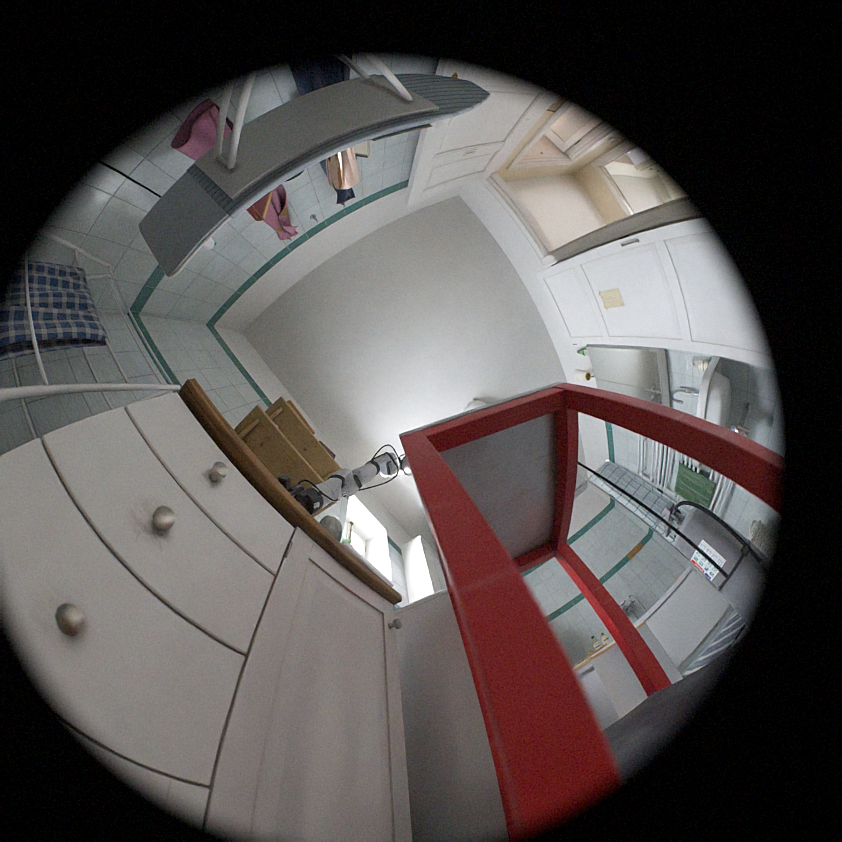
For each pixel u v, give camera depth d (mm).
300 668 257
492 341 1769
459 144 407
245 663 200
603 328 842
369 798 104
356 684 308
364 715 259
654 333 508
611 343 850
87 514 125
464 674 379
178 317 890
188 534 250
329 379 1903
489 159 550
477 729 243
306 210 777
